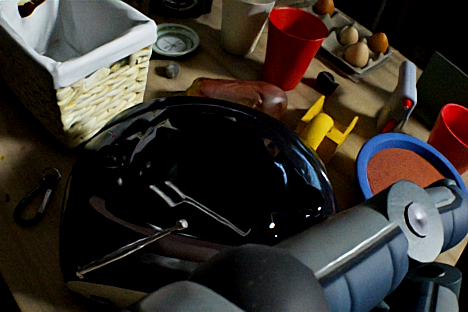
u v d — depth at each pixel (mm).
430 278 77
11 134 489
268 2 649
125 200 334
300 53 568
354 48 685
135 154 363
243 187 351
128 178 345
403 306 68
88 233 318
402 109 550
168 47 653
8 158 464
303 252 54
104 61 425
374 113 659
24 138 490
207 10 739
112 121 410
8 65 484
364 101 675
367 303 55
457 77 602
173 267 306
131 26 485
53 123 469
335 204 405
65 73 387
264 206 347
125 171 353
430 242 65
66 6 546
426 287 72
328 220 64
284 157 399
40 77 399
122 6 482
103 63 426
